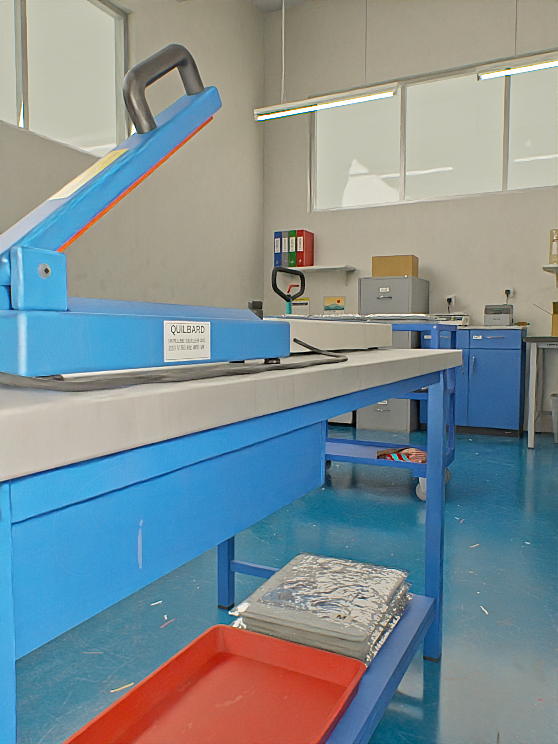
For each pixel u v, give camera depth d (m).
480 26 5.205
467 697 1.389
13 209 3.549
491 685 1.437
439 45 5.370
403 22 5.504
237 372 0.582
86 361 0.492
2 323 0.443
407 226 5.592
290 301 3.470
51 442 0.354
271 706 1.077
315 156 6.069
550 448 4.405
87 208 0.513
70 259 3.952
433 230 5.485
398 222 5.628
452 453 3.324
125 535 0.522
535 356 4.341
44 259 0.456
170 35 4.806
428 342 5.101
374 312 5.126
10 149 3.518
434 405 1.500
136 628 1.710
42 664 1.523
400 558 2.246
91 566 0.486
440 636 1.545
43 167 3.734
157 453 0.507
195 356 0.628
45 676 1.470
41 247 0.471
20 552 0.424
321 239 5.992
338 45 5.800
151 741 0.984
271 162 6.199
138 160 0.569
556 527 2.610
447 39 5.336
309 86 5.960
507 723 1.297
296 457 0.830
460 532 2.541
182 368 0.698
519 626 1.727
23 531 0.426
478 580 2.048
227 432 0.605
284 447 0.795
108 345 0.514
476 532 2.542
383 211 5.688
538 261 5.098
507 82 5.195
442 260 5.463
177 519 0.589
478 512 2.826
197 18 5.123
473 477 3.512
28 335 0.440
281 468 0.789
